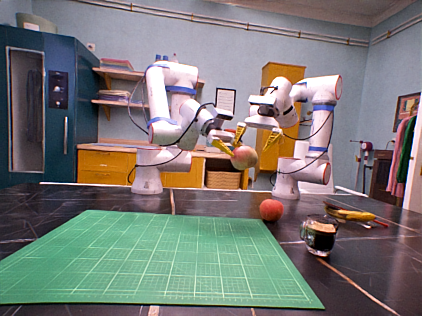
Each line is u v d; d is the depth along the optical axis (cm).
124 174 237.4
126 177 238.0
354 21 316.6
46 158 219.7
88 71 244.9
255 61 304.9
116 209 84.0
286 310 38.9
